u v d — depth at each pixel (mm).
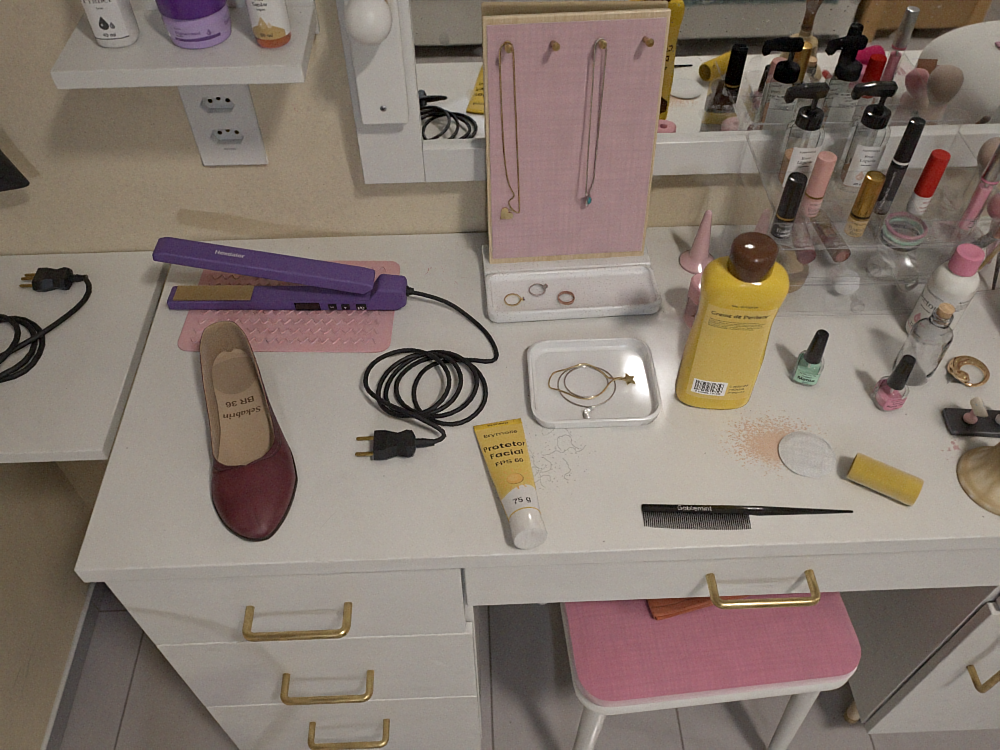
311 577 808
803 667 1012
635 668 1010
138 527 786
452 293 987
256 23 749
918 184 881
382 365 915
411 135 913
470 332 946
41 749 1333
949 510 791
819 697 1428
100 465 1425
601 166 918
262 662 964
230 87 891
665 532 778
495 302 960
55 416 892
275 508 774
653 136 899
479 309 969
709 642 1030
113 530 785
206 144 943
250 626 838
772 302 746
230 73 752
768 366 909
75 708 1426
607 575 828
